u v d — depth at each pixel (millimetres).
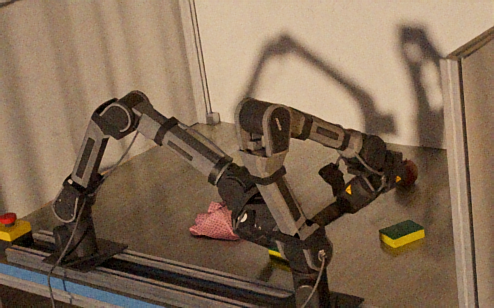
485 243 1772
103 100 3003
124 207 2791
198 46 3231
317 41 2979
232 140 3137
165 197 2816
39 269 2517
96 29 2951
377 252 2371
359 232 2474
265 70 3132
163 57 3166
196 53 3228
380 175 2149
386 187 2163
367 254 2369
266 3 3039
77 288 2433
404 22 2793
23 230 2634
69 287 2450
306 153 2966
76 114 2931
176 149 2234
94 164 2358
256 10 3071
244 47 3145
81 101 2944
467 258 1766
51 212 2826
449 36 2733
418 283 2219
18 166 2791
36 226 2754
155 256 2431
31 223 2776
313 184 2763
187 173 2949
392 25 2816
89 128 2313
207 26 3199
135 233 2634
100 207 2813
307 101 3083
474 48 1691
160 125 2237
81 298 2470
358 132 2089
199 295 2240
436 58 2777
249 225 2225
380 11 2823
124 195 2866
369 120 2973
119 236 2631
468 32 2695
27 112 2803
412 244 2383
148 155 3117
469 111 1677
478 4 2649
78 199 2383
